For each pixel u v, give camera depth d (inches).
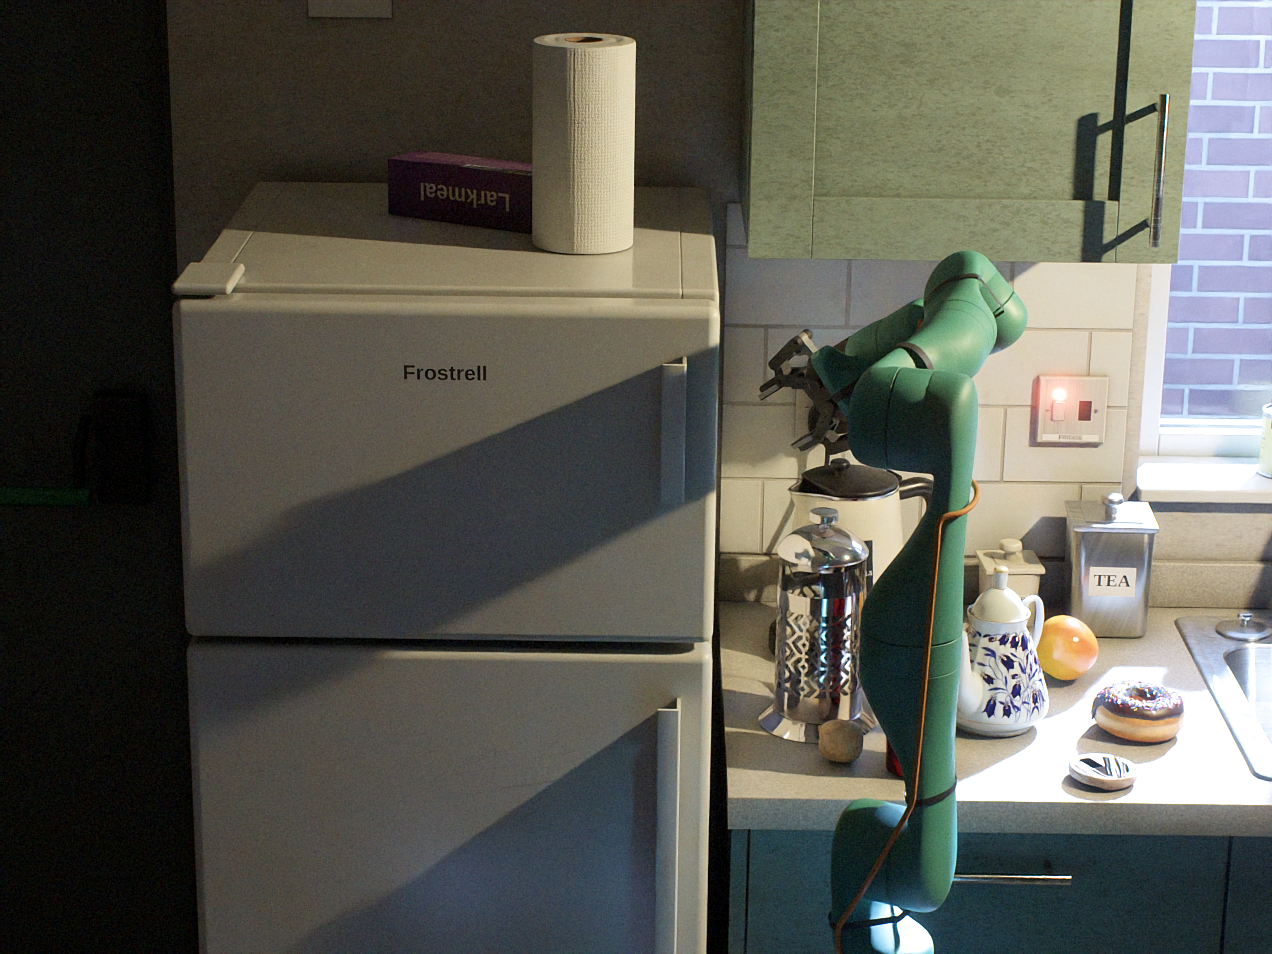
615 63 112.11
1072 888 115.58
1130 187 116.75
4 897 149.69
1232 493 133.44
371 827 112.95
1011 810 112.79
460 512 108.72
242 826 112.99
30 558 143.65
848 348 108.76
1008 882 113.63
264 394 107.31
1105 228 117.32
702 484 108.27
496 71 128.19
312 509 108.74
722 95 128.43
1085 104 116.00
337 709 111.36
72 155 137.09
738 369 132.21
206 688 111.13
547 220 114.28
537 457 107.99
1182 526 134.73
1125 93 115.70
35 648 145.20
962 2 114.74
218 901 114.05
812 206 117.15
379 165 129.60
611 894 113.78
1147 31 114.73
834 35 115.21
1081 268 130.53
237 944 114.65
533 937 114.42
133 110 136.36
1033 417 132.81
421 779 112.27
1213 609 135.14
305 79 128.39
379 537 109.08
